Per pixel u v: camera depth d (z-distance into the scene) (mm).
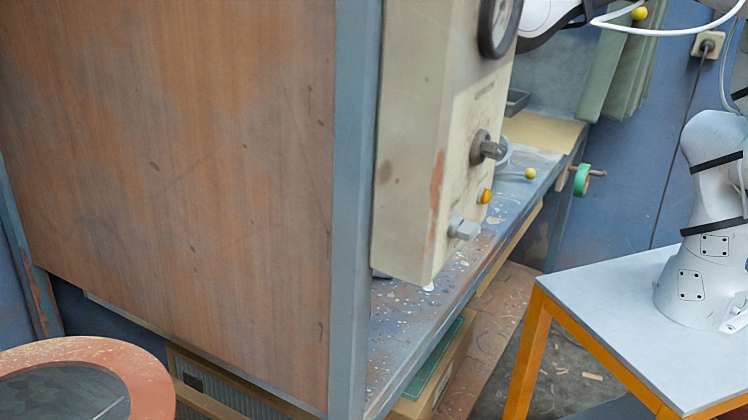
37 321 1031
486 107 573
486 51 503
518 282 2093
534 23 622
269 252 660
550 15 627
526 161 1494
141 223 764
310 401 738
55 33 692
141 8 604
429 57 469
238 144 614
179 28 588
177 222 724
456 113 500
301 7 506
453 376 1655
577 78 1825
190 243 728
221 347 790
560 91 1867
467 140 549
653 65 1744
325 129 548
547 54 1841
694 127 1031
